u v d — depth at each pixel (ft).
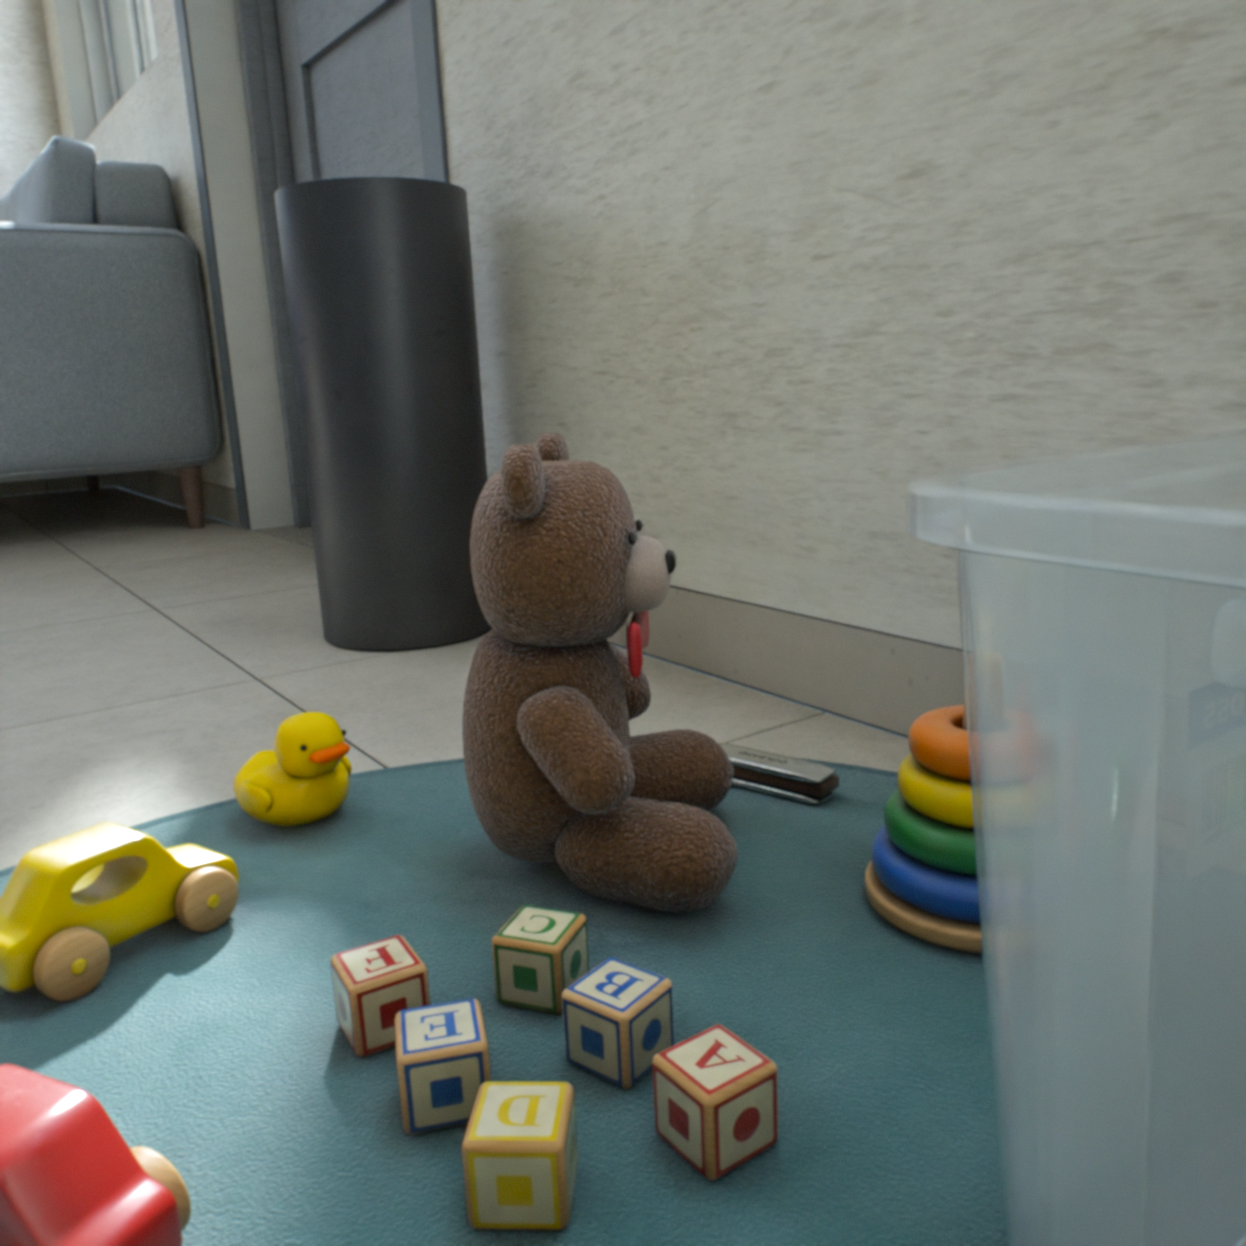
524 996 1.561
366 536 3.664
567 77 3.385
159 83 7.160
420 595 3.724
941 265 2.363
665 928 1.784
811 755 2.592
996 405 2.308
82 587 5.294
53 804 2.496
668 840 1.752
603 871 1.795
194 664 3.712
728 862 1.787
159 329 6.837
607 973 1.454
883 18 2.379
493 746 1.823
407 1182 1.245
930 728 1.734
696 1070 1.245
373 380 3.539
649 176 3.135
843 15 2.467
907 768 1.770
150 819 2.383
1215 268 1.897
